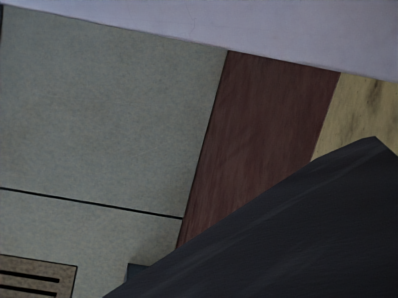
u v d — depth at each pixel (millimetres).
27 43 1063
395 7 221
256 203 53
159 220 1204
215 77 1094
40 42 1063
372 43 226
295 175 66
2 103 1104
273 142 744
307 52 227
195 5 219
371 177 53
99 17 220
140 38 1064
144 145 1142
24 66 1079
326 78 616
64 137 1132
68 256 1231
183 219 1203
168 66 1085
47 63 1078
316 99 632
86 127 1126
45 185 1169
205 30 223
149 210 1195
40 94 1099
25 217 1195
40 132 1127
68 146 1139
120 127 1127
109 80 1092
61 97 1102
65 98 1103
